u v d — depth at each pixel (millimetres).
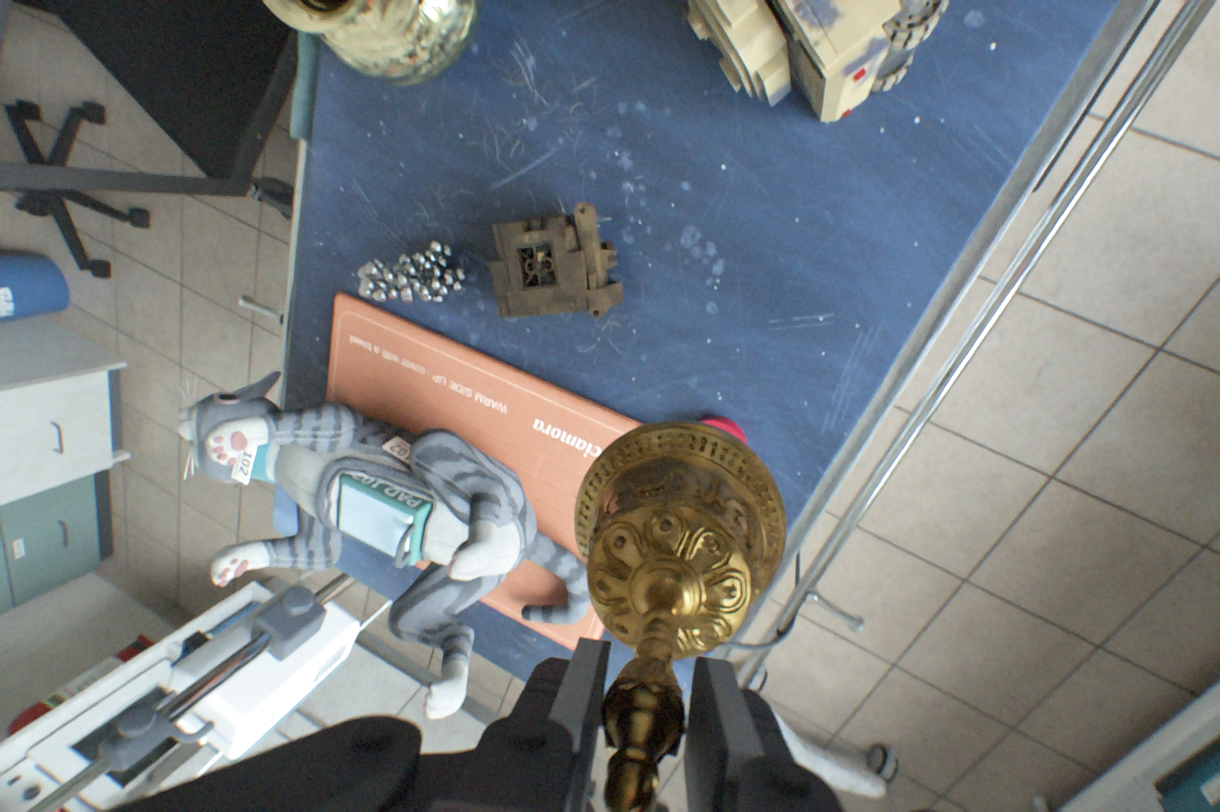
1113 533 1106
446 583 522
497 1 446
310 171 554
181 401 1915
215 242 1636
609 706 109
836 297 433
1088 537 1123
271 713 718
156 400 1958
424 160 510
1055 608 1188
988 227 435
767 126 412
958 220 392
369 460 518
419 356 562
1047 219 411
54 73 1633
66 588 2242
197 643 744
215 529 2085
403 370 574
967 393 1113
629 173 455
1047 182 968
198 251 1669
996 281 1038
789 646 1432
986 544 1192
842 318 437
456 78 476
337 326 584
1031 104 359
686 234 455
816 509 549
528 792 60
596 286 443
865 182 403
